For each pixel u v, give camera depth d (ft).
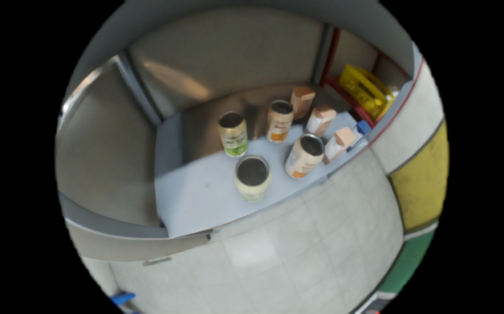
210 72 1.209
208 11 0.561
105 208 0.326
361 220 2.080
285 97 1.534
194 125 1.306
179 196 0.921
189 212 0.861
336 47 1.160
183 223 0.813
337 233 2.043
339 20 0.368
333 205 2.380
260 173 0.635
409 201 1.431
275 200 0.913
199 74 1.169
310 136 0.749
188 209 0.872
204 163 1.073
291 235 2.147
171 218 0.823
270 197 0.926
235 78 1.415
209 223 0.827
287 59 1.378
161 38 0.586
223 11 0.615
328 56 1.385
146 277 1.288
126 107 0.757
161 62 0.811
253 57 1.234
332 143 0.869
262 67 1.399
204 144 1.173
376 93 1.010
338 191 2.533
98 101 0.320
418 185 1.055
